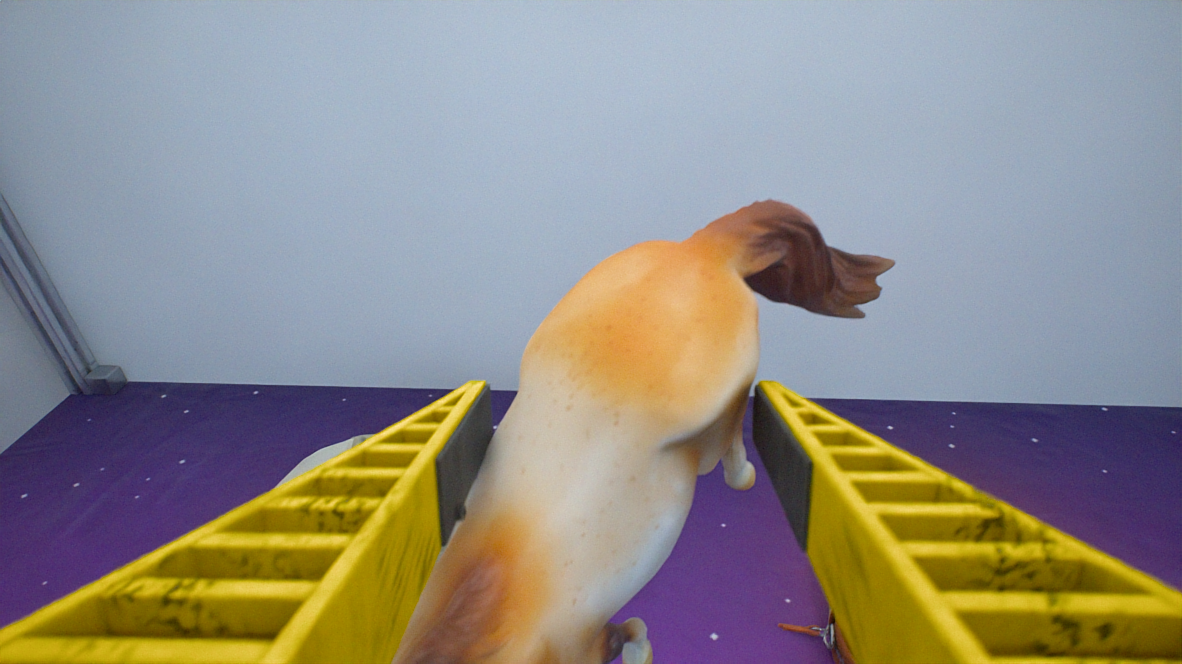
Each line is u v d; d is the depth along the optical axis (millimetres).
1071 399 745
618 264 159
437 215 693
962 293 685
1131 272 656
